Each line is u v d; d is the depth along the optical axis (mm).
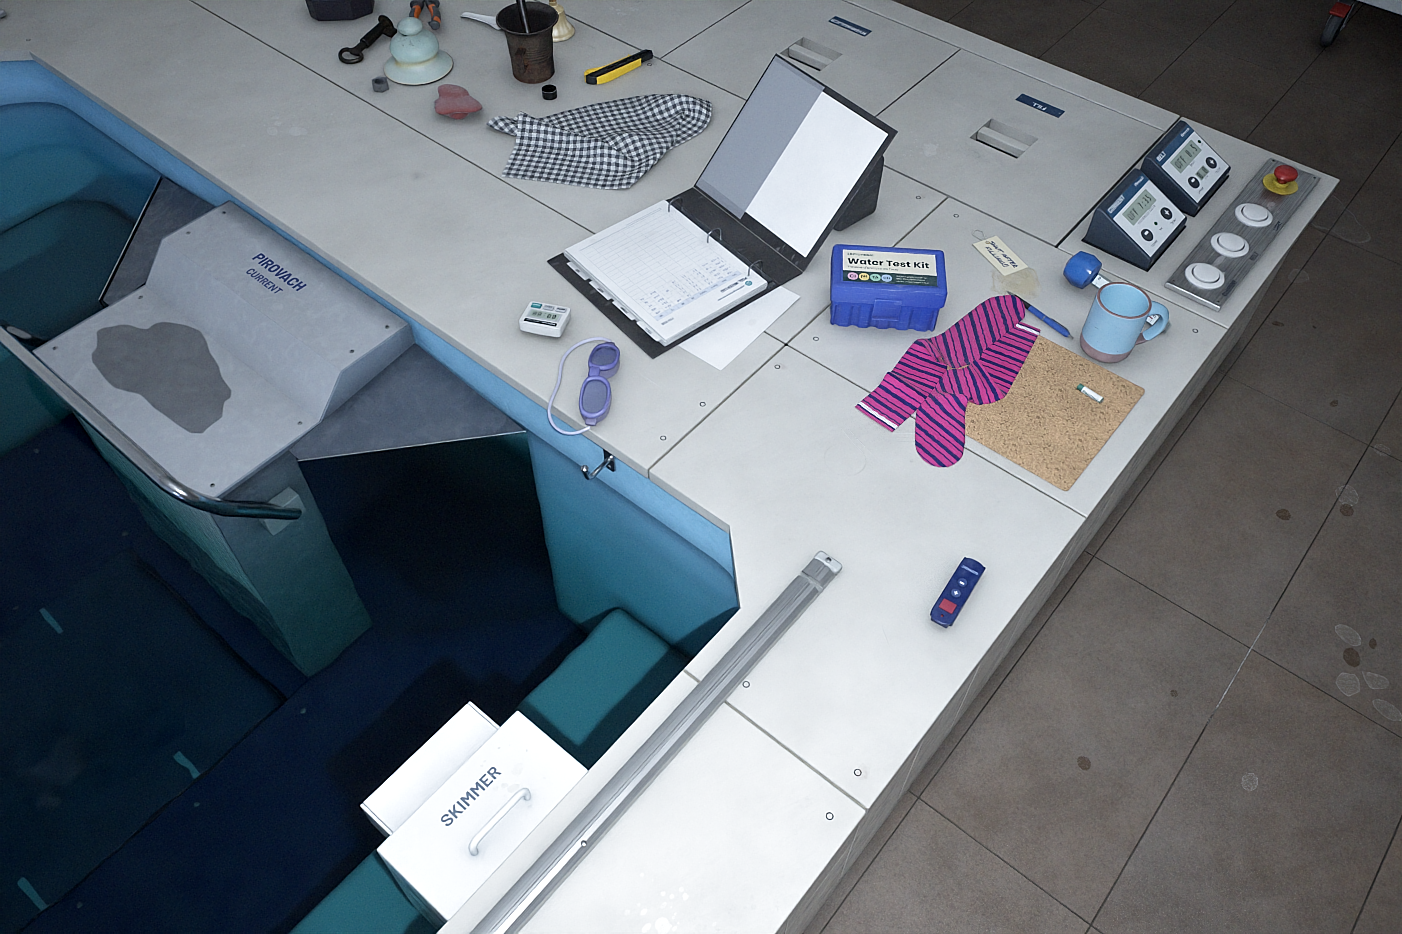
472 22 2332
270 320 1846
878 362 1709
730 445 1602
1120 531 2020
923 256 1732
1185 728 1775
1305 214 1941
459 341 1734
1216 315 1778
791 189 1857
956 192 1978
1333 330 2353
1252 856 1646
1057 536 1503
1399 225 2575
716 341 1735
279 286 1896
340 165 2018
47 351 1890
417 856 1304
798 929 1497
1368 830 1672
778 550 1486
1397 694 1815
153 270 1985
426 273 1833
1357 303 2407
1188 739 1764
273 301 1873
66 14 2345
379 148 2051
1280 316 2380
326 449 1763
